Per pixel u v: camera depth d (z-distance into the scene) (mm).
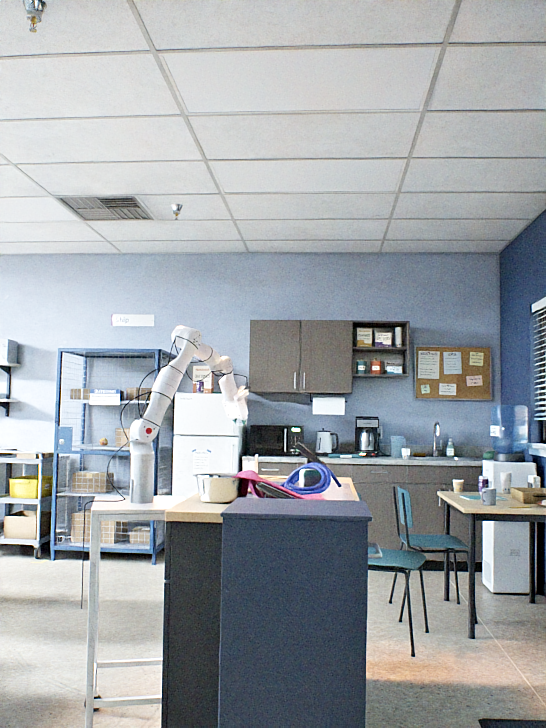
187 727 1952
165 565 1995
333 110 3332
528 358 5188
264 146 3811
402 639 3723
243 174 4252
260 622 1636
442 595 4681
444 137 3635
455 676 3181
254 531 1653
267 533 1651
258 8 2505
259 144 3784
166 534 2001
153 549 5499
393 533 5410
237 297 6268
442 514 5391
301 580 1636
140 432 2605
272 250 6195
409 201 4726
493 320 6070
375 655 3462
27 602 4304
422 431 6045
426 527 5393
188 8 2510
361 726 1598
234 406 3088
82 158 4024
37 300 6417
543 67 2876
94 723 2621
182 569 1988
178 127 3572
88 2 2476
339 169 4136
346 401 5933
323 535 1640
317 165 4078
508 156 3873
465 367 6039
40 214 5163
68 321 6378
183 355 2709
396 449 6024
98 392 5617
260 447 5732
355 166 4081
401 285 6158
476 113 3337
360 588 1623
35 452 5551
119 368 6305
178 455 5580
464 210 4899
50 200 4820
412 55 2808
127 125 3554
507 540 4729
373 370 5863
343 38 2697
